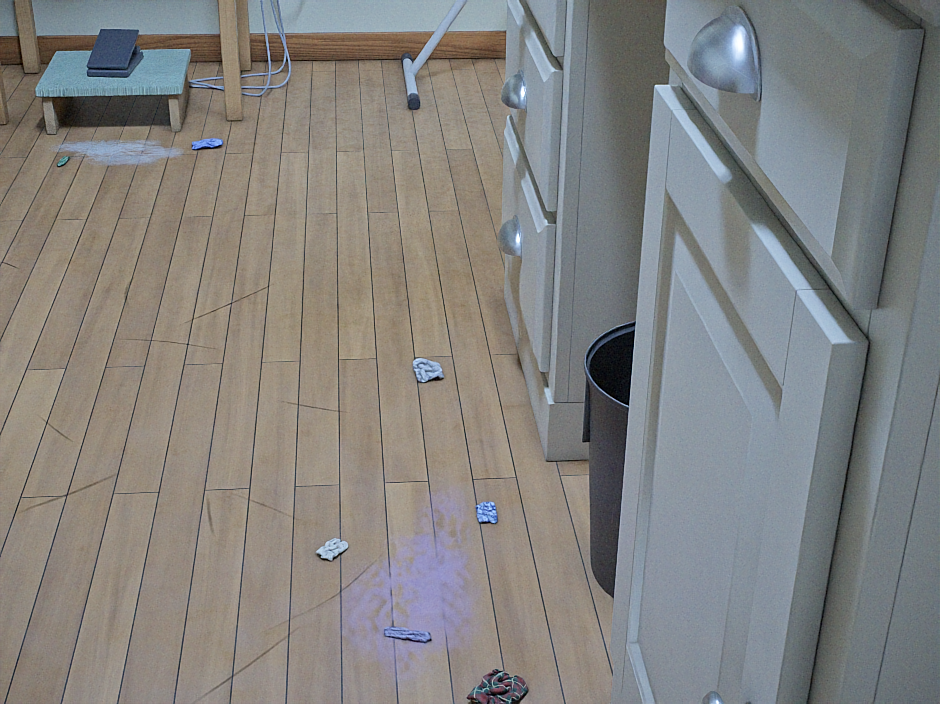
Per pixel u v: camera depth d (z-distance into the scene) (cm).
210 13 331.6
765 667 79.1
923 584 69.3
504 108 307.9
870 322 66.6
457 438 183.9
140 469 176.1
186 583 155.6
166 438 182.8
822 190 67.0
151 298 220.0
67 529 164.4
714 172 86.8
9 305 217.1
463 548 162.2
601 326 170.1
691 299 94.3
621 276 167.0
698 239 91.3
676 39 95.5
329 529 165.1
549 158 162.8
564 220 162.7
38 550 160.6
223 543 162.3
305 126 295.1
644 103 156.7
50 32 330.2
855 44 62.6
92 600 152.6
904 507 66.8
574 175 160.1
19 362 200.7
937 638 71.2
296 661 144.2
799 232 72.3
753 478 81.6
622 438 142.1
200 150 280.9
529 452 181.0
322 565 158.9
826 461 69.6
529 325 180.4
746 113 79.4
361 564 159.1
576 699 139.8
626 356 156.7
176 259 233.4
